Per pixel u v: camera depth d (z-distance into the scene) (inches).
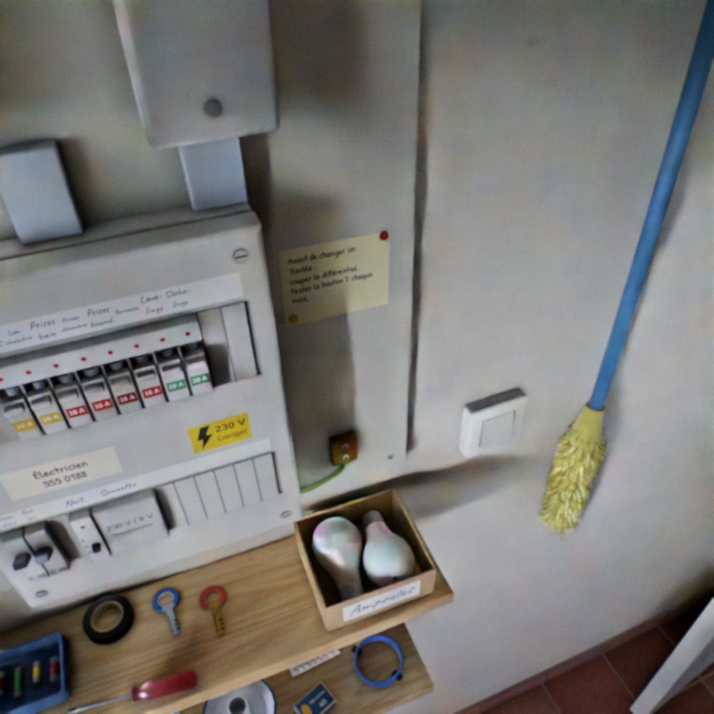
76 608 25.46
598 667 61.47
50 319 14.40
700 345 32.33
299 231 18.27
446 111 18.20
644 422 35.14
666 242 25.94
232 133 13.36
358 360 22.49
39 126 13.88
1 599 23.61
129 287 14.71
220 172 15.54
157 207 16.16
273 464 20.89
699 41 17.98
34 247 14.65
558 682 60.45
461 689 52.34
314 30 14.94
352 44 15.50
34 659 23.57
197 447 18.80
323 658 34.19
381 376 23.49
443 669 47.42
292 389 22.10
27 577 18.78
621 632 61.37
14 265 13.93
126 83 14.05
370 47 15.72
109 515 18.59
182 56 12.02
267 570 26.77
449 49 17.04
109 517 18.65
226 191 15.91
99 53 13.46
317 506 27.79
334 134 16.82
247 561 27.16
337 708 32.29
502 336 25.52
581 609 51.56
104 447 17.41
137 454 18.05
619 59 19.38
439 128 18.46
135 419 17.23
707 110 22.19
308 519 26.81
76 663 23.54
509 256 22.86
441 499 31.56
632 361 30.62
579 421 29.02
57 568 19.03
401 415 25.39
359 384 23.29
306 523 26.94
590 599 50.86
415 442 27.68
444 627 42.21
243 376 17.69
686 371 33.44
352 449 24.90
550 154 20.67
